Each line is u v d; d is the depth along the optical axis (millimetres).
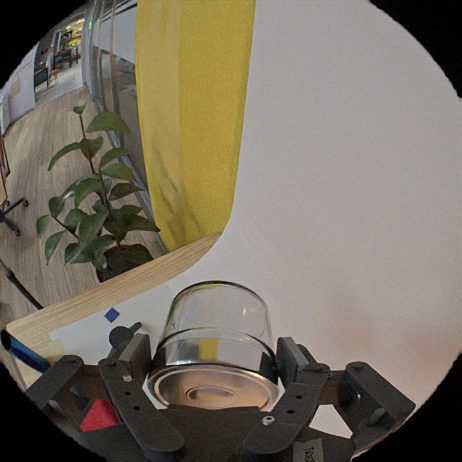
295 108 282
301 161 313
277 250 436
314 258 359
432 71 102
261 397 118
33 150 2287
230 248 540
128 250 1010
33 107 3346
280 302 454
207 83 450
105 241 912
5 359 764
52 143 2353
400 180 199
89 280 1343
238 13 284
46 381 57
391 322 256
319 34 193
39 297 1203
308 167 306
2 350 807
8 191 1808
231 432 57
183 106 581
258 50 281
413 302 219
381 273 257
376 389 66
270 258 459
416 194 187
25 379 311
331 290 347
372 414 56
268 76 292
